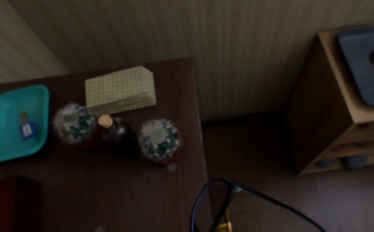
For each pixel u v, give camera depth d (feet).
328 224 3.480
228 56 2.770
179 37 2.446
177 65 1.569
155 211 1.216
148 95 1.411
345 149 3.175
